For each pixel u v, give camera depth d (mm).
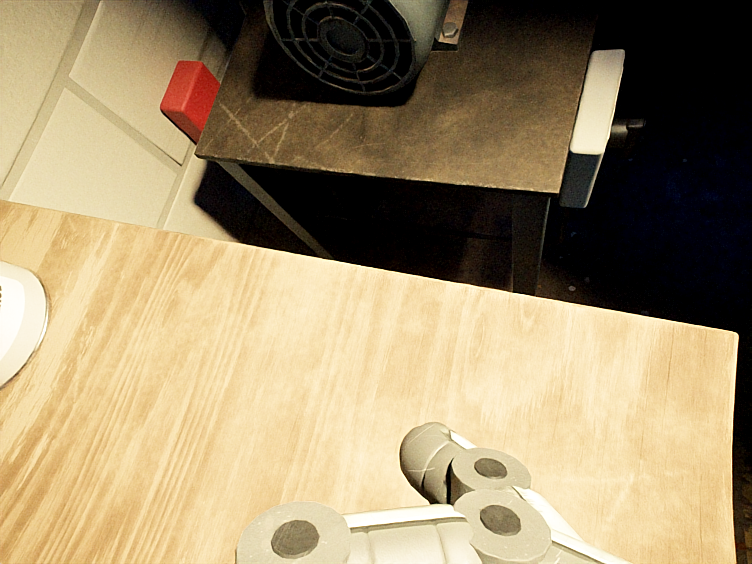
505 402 282
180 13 736
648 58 1293
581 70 514
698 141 1189
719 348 261
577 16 535
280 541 71
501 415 281
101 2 630
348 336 324
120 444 349
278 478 308
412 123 556
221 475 320
